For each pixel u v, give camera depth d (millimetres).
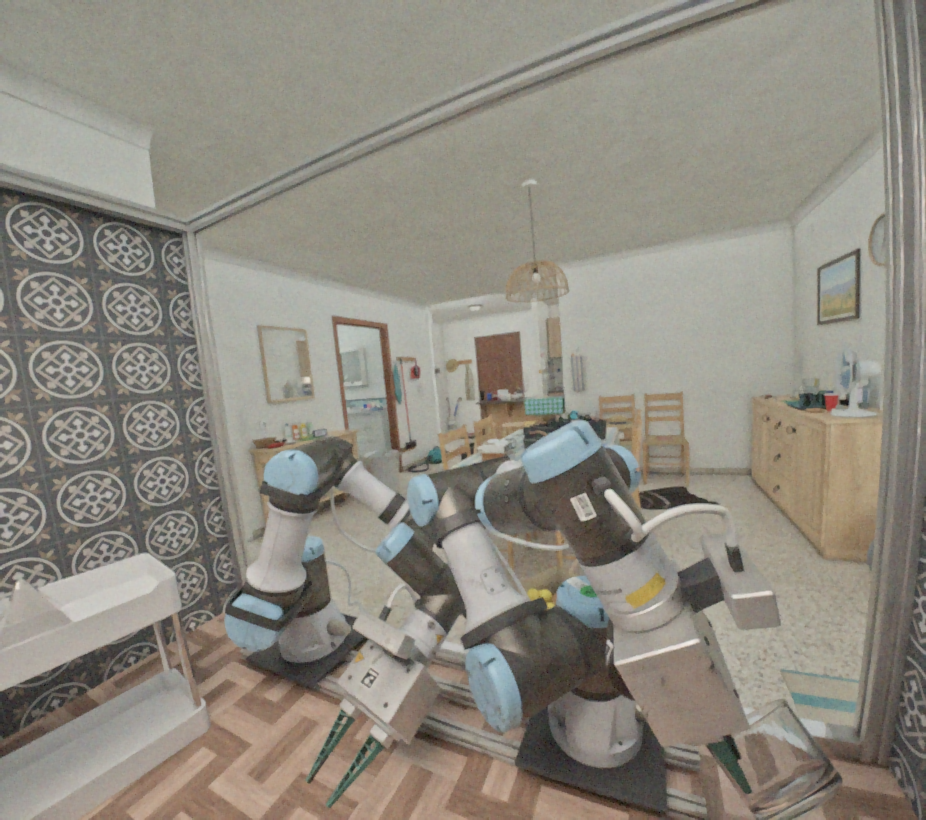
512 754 476
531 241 3513
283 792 461
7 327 577
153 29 1122
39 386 612
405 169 2127
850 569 1971
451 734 515
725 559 264
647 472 4189
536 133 1892
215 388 877
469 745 505
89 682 649
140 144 1567
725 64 1480
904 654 389
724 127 1920
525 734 496
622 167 2286
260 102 1503
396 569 539
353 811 434
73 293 657
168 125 1561
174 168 1869
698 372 3871
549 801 429
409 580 539
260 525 3328
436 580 540
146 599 502
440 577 544
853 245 2397
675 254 3811
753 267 3539
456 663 664
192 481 843
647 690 243
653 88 1611
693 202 2871
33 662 405
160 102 1428
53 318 631
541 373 6348
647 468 4180
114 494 707
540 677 388
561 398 4505
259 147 1793
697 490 3498
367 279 4300
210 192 2140
